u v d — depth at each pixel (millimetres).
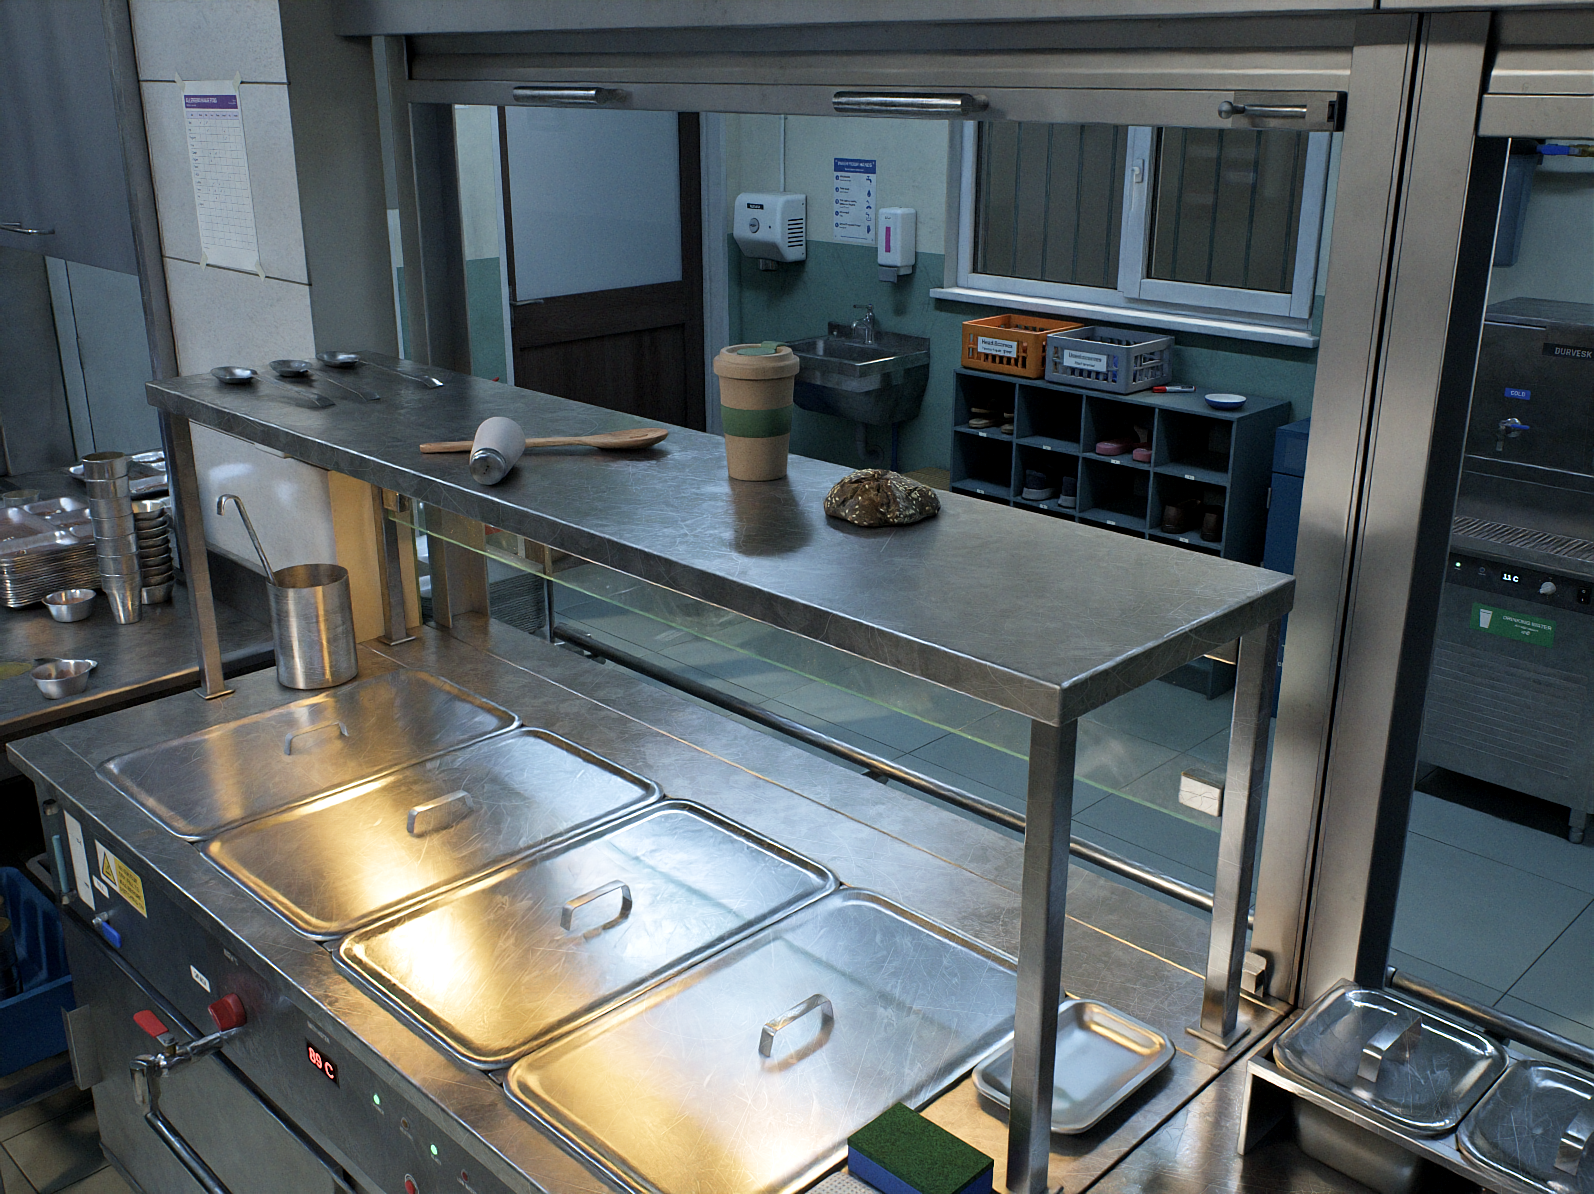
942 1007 1573
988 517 1543
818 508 1575
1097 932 1715
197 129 2503
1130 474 4947
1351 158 1330
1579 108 1187
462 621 2672
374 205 2413
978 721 4452
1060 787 1177
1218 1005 1515
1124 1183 1330
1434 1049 1344
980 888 1807
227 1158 1993
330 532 2507
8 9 2894
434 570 2632
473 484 1664
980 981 1617
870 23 1609
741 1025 1543
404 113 2365
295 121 2289
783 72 1796
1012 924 1731
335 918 1736
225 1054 1894
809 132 5635
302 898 1778
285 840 1911
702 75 1894
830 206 5647
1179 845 3745
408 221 2429
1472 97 1247
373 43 2464
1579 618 3594
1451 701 3865
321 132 2322
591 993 1596
